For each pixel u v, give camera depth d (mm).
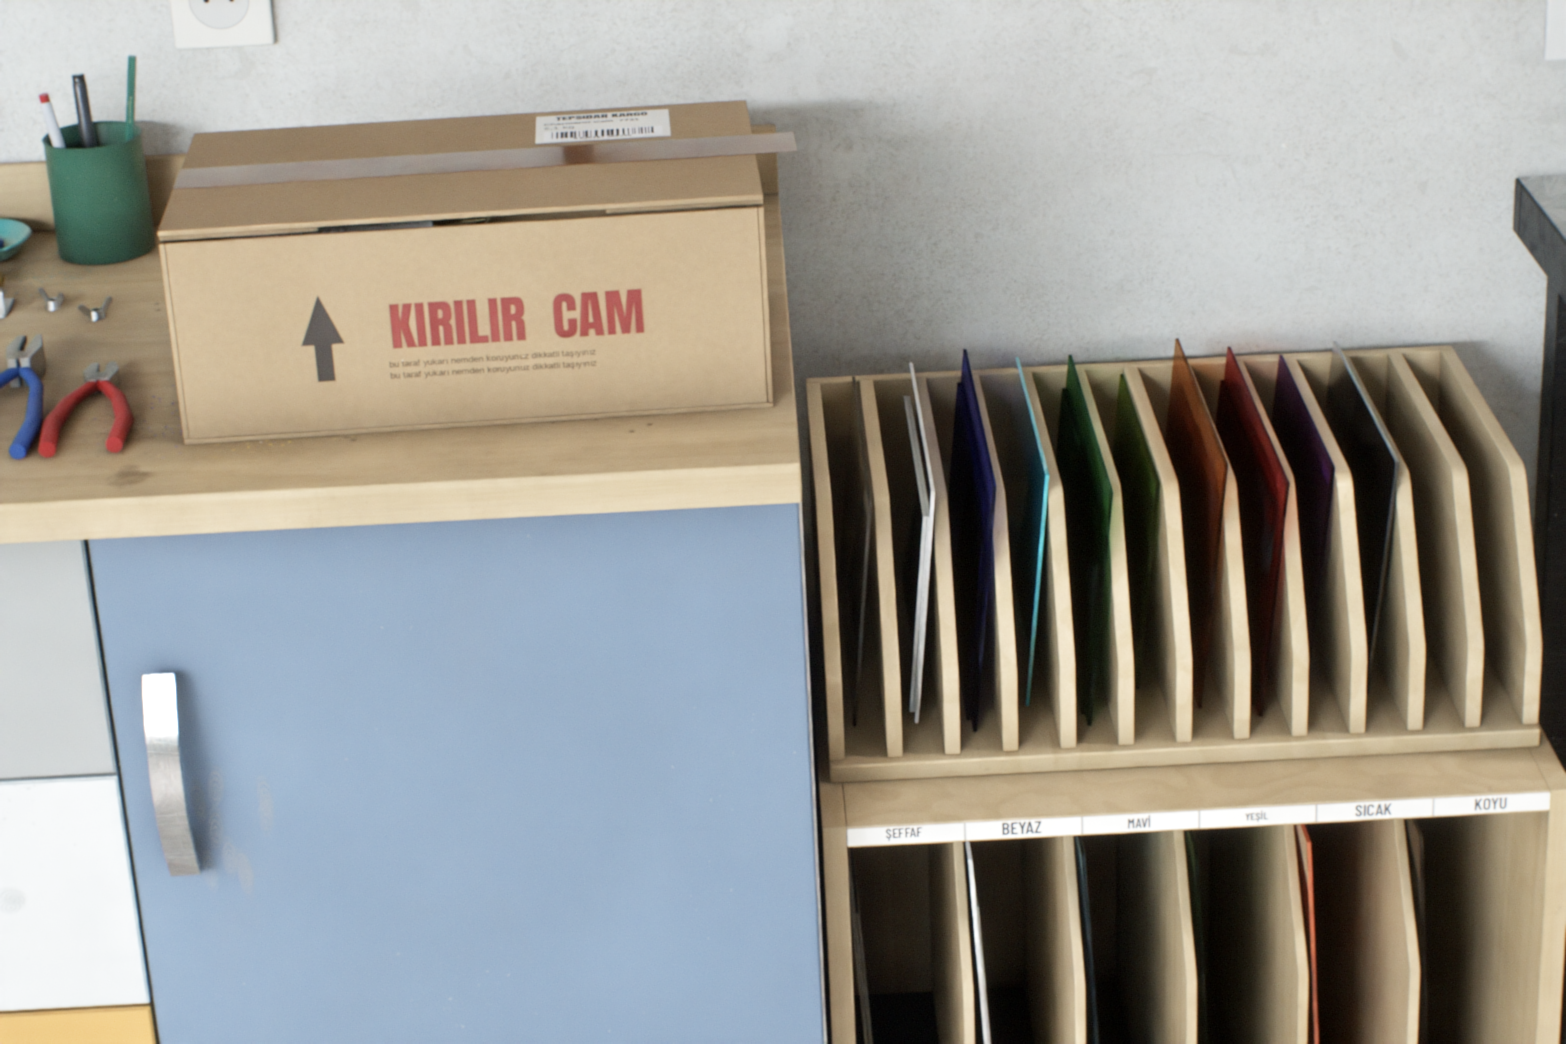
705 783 2361
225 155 2413
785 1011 2439
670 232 2277
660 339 2308
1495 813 2661
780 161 2806
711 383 2323
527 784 2357
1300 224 2842
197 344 2288
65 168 2664
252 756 2342
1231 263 2855
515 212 2264
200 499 2234
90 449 2317
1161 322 2875
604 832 2374
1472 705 2527
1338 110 2802
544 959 2416
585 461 2256
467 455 2276
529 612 2302
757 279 2294
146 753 2338
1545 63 2790
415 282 2280
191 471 2271
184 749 2338
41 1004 2419
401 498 2238
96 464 2291
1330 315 2877
